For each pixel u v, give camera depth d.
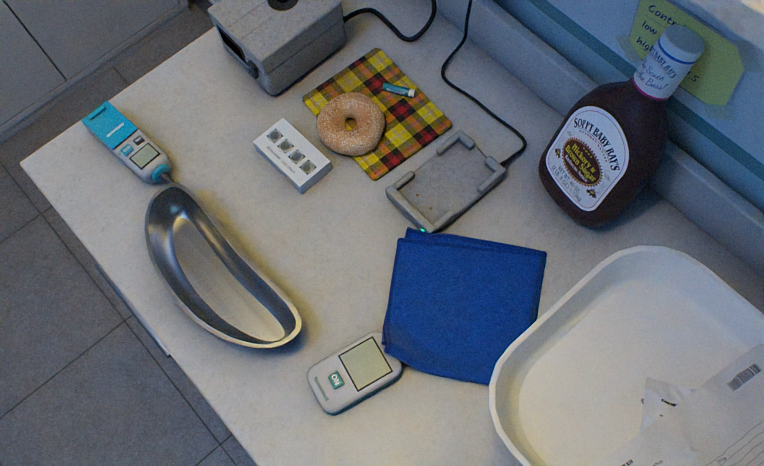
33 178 0.954
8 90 1.939
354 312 0.854
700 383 0.734
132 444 1.708
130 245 0.907
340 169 0.931
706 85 0.747
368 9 1.012
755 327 0.722
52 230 1.940
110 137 0.936
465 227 0.888
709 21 0.694
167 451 1.696
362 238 0.891
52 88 2.030
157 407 1.737
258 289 0.867
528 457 0.709
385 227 0.895
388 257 0.879
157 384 1.759
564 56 0.910
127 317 1.831
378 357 0.812
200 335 0.856
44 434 1.730
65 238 1.928
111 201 0.933
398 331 0.829
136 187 0.939
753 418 0.715
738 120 0.750
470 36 0.989
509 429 0.716
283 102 0.976
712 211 0.827
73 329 1.828
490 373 0.805
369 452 0.792
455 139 0.913
